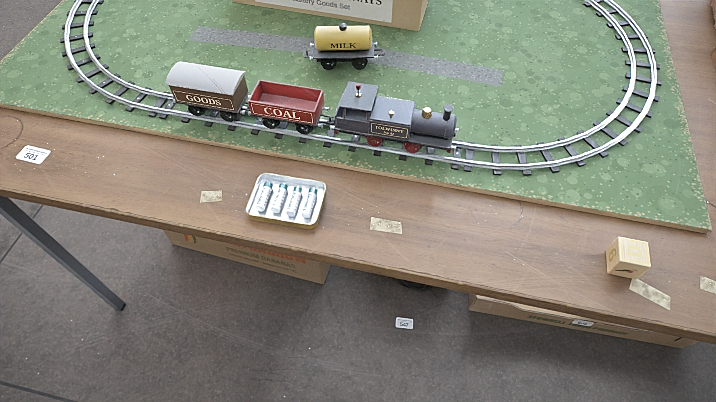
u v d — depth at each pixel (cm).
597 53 90.0
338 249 67.3
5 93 84.5
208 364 128.4
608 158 75.1
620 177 72.9
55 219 155.6
